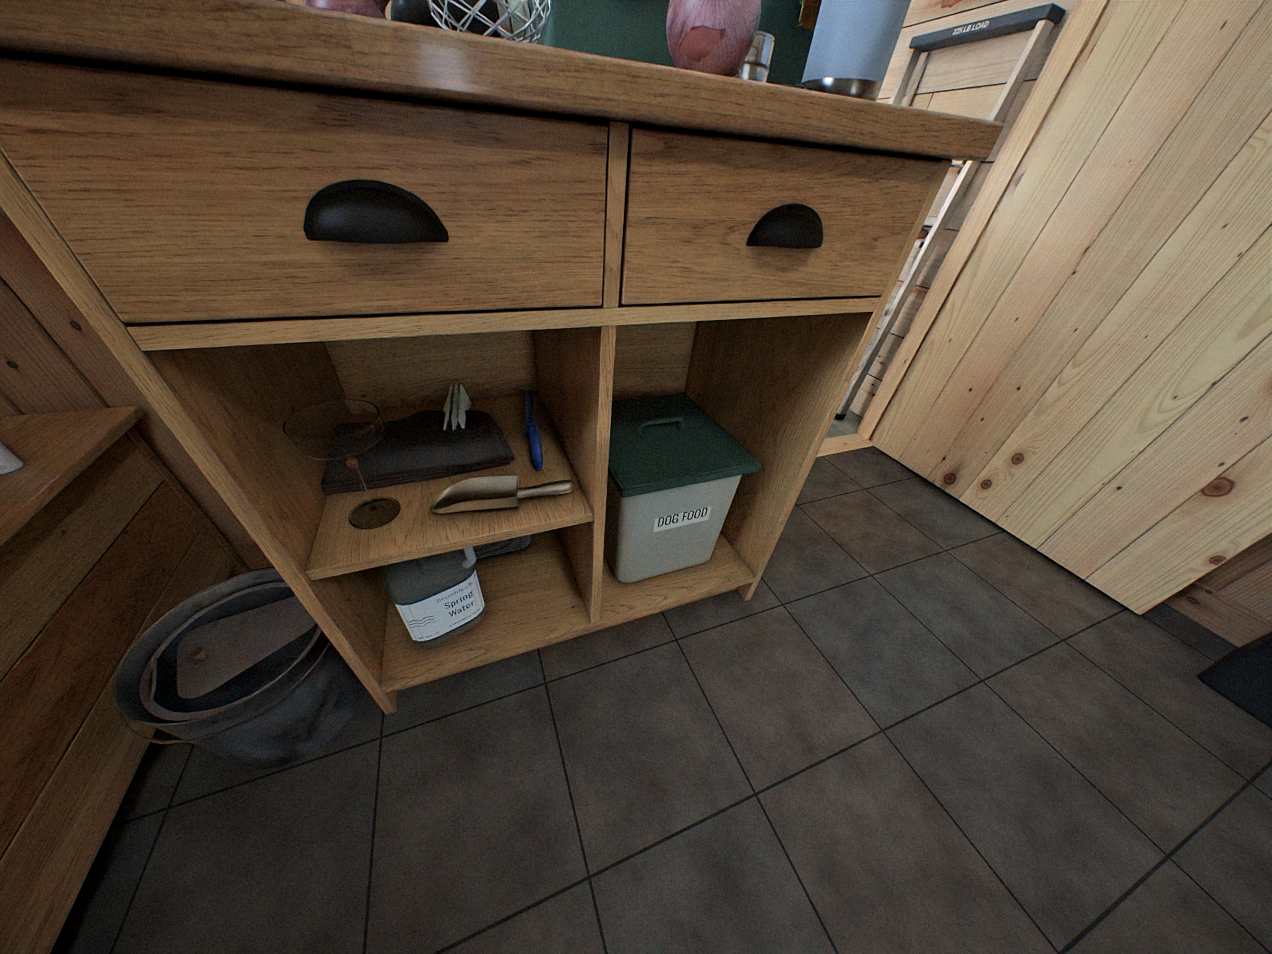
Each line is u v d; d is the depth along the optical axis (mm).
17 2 198
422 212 313
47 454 579
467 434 724
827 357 644
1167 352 906
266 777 665
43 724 501
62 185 251
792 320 698
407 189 309
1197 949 573
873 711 807
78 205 258
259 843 602
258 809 632
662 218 385
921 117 387
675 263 416
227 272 302
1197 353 869
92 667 570
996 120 1183
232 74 243
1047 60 1023
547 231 358
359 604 669
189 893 558
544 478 685
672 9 324
